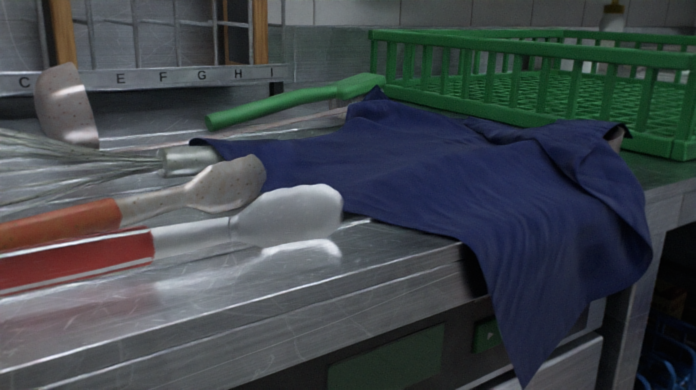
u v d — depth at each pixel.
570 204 0.410
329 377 0.365
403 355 0.400
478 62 1.050
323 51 1.041
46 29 0.706
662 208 0.481
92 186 0.430
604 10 1.364
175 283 0.286
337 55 1.060
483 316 0.443
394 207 0.390
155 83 0.707
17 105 0.739
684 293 1.405
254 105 0.635
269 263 0.310
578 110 0.753
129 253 0.289
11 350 0.228
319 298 0.294
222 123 0.614
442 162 0.432
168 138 0.586
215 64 0.753
